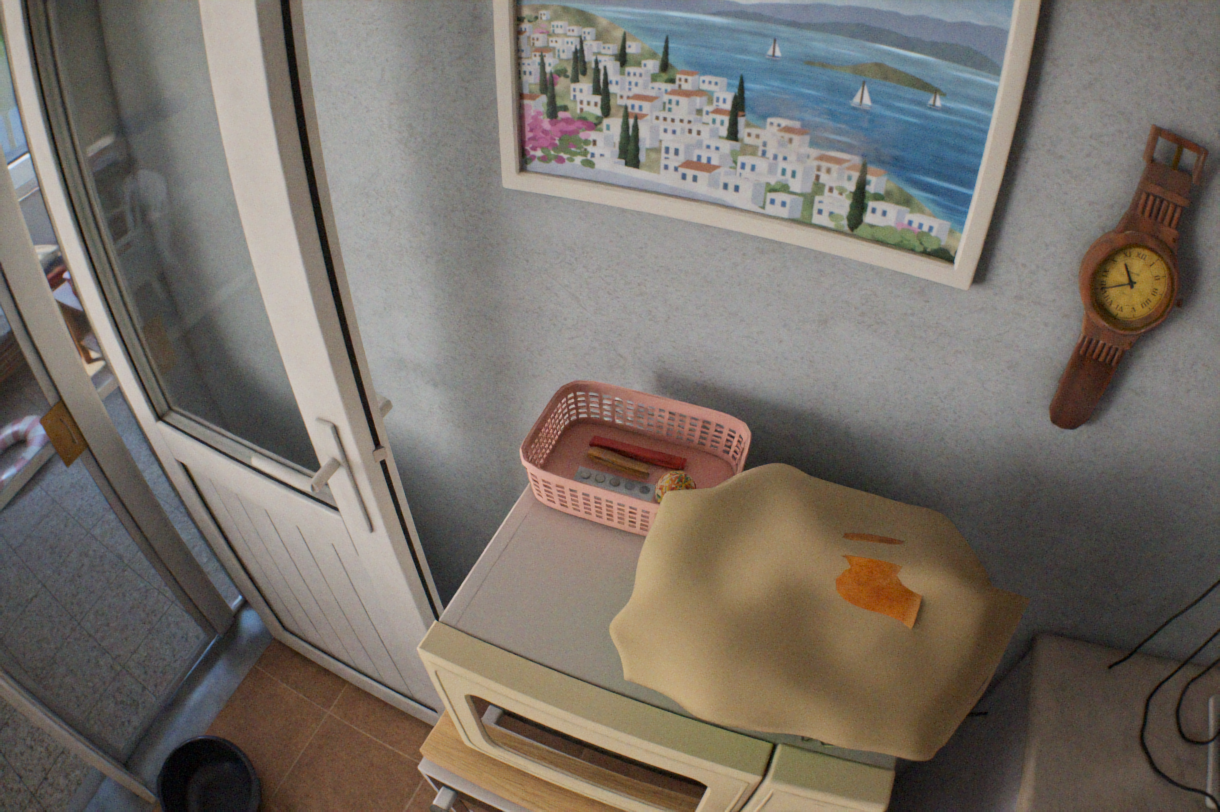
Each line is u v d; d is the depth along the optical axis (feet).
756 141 1.991
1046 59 1.476
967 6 1.468
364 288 3.119
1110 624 2.625
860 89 1.758
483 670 1.934
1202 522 2.087
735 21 1.767
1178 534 2.176
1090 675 2.605
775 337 2.447
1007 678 3.079
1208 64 1.212
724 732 1.799
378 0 2.122
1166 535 2.208
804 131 1.910
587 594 2.167
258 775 4.700
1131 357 1.883
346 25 2.233
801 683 1.531
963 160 1.758
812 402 2.561
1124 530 2.293
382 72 2.325
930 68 1.630
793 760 1.722
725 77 1.894
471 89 2.253
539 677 1.927
